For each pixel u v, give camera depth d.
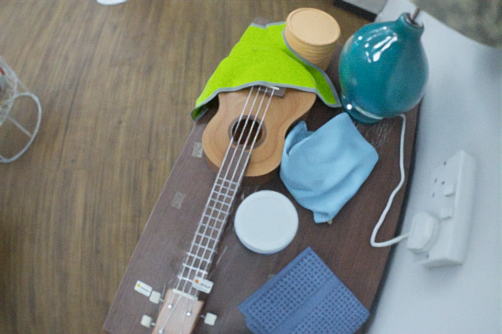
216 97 0.577
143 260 0.477
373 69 0.411
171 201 0.511
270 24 0.635
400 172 0.535
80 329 1.059
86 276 1.142
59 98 1.426
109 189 1.272
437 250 0.311
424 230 0.328
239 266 0.479
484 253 0.250
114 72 1.475
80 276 1.140
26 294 1.088
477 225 0.285
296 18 0.526
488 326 0.186
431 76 0.586
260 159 0.478
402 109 0.444
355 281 0.470
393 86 0.409
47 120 1.383
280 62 0.536
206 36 1.553
